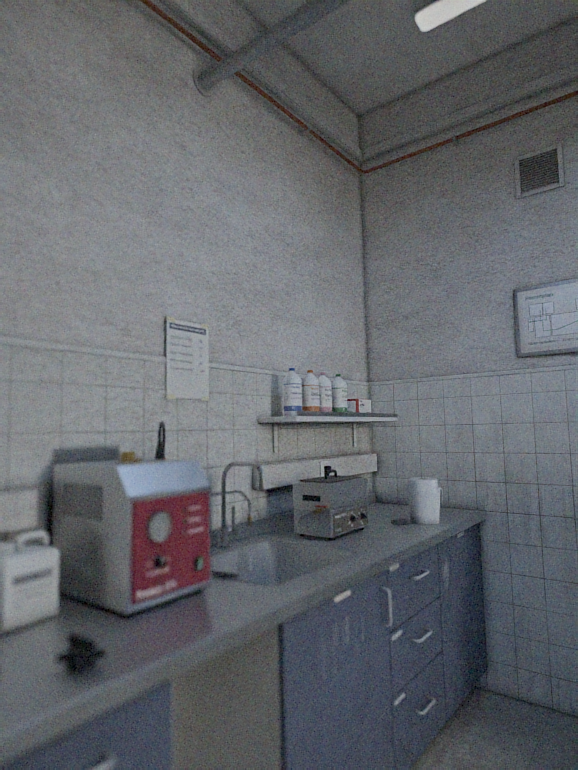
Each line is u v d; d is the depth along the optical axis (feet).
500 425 8.494
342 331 9.481
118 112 5.847
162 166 6.310
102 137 5.652
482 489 8.615
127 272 5.784
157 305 6.090
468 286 8.987
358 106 10.313
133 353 5.726
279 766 4.258
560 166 8.140
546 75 8.275
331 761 4.739
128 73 6.001
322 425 8.671
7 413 4.612
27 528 4.677
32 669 3.129
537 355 8.217
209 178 6.958
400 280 9.812
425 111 9.691
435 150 9.519
